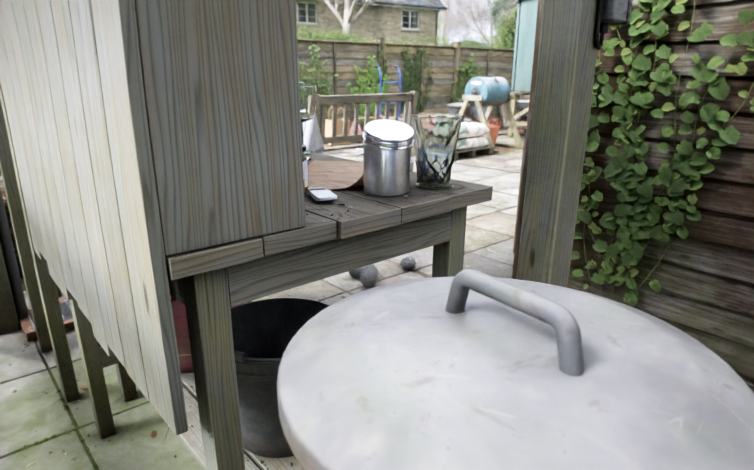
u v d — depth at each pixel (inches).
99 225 29.00
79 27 24.36
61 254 41.18
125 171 23.10
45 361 78.80
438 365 15.96
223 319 27.47
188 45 21.93
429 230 36.73
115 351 32.85
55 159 35.20
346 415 14.23
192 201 23.73
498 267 118.16
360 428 13.73
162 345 24.44
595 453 12.44
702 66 68.23
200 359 27.65
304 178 35.06
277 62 24.82
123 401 69.36
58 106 31.23
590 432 13.13
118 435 62.68
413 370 15.76
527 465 12.16
